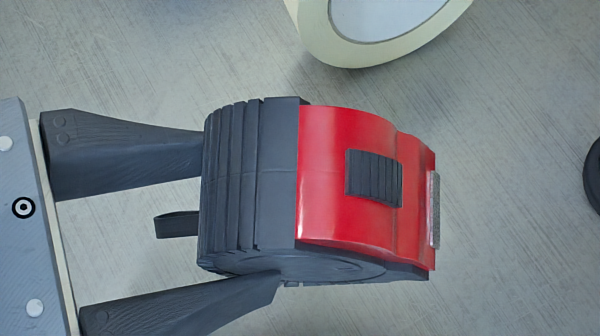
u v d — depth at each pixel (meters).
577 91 0.510
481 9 0.539
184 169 0.402
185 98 0.520
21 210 0.343
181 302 0.350
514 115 0.505
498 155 0.494
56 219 0.366
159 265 0.474
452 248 0.471
